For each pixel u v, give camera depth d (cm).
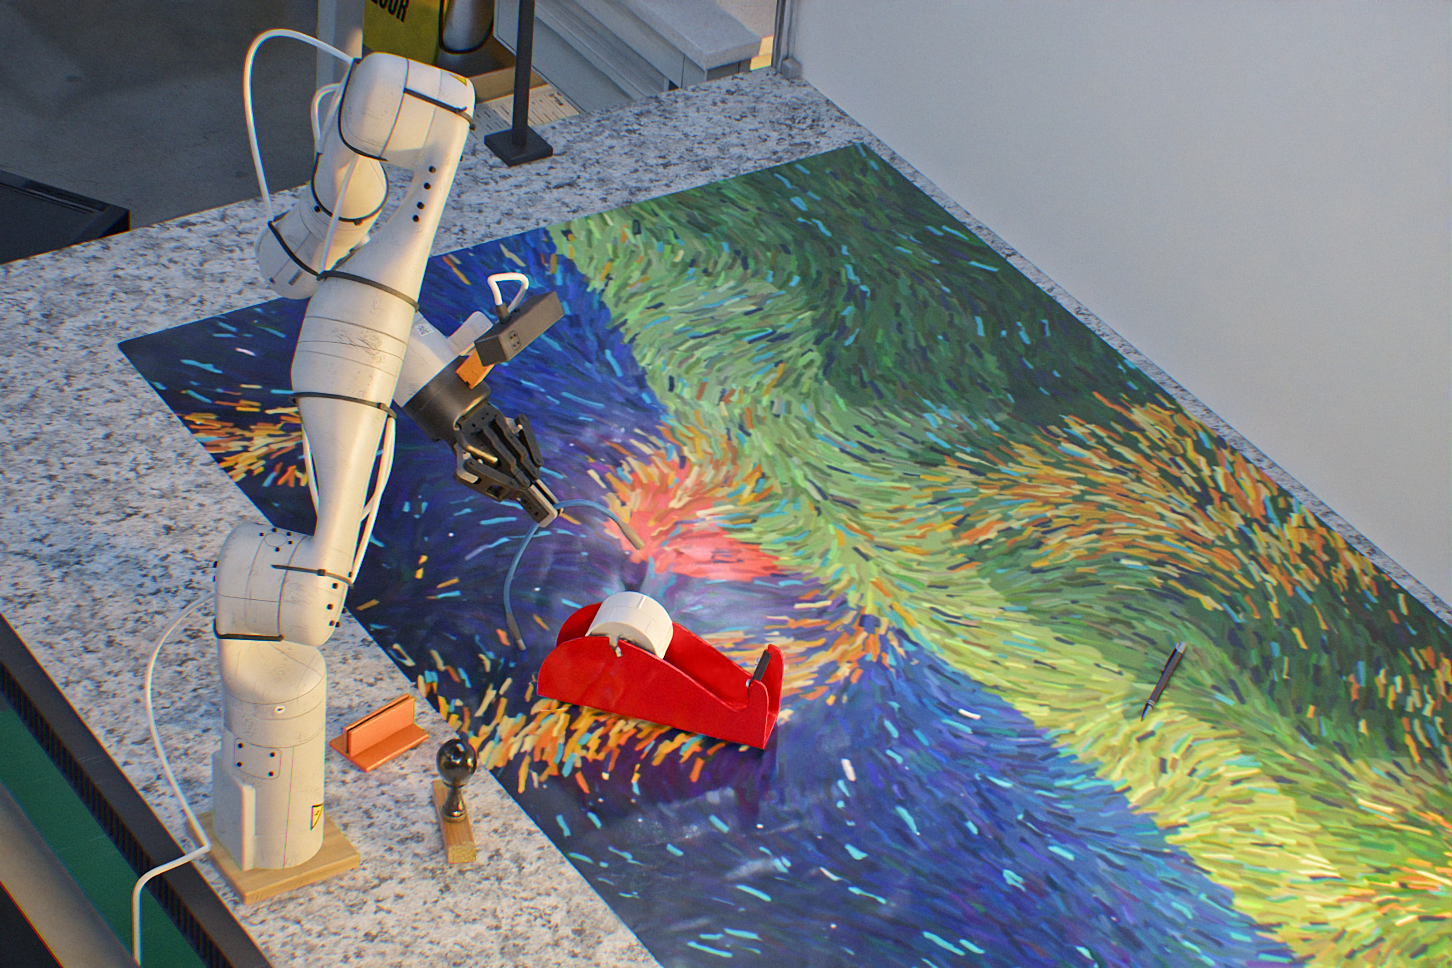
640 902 347.3
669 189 447.9
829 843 356.1
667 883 349.7
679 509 396.7
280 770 338.0
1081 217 430.7
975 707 374.3
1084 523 400.6
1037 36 428.6
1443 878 359.0
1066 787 365.5
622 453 403.9
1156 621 387.9
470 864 349.6
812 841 356.1
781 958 342.8
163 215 593.4
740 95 467.1
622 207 443.7
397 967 337.7
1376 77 382.0
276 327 417.8
